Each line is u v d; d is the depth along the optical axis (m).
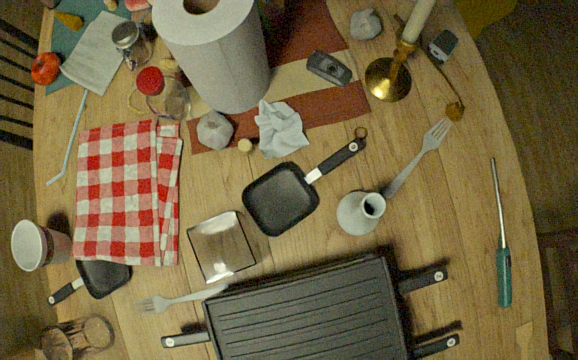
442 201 0.575
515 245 0.559
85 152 0.577
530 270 0.550
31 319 1.247
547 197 1.303
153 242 0.556
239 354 0.434
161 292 0.558
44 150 0.603
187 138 0.600
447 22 0.631
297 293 0.447
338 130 0.597
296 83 0.611
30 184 1.352
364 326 0.436
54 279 0.561
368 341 0.432
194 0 0.410
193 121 0.603
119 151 0.582
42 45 0.647
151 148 0.581
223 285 0.557
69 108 0.616
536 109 1.369
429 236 0.566
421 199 0.577
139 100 0.614
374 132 0.596
